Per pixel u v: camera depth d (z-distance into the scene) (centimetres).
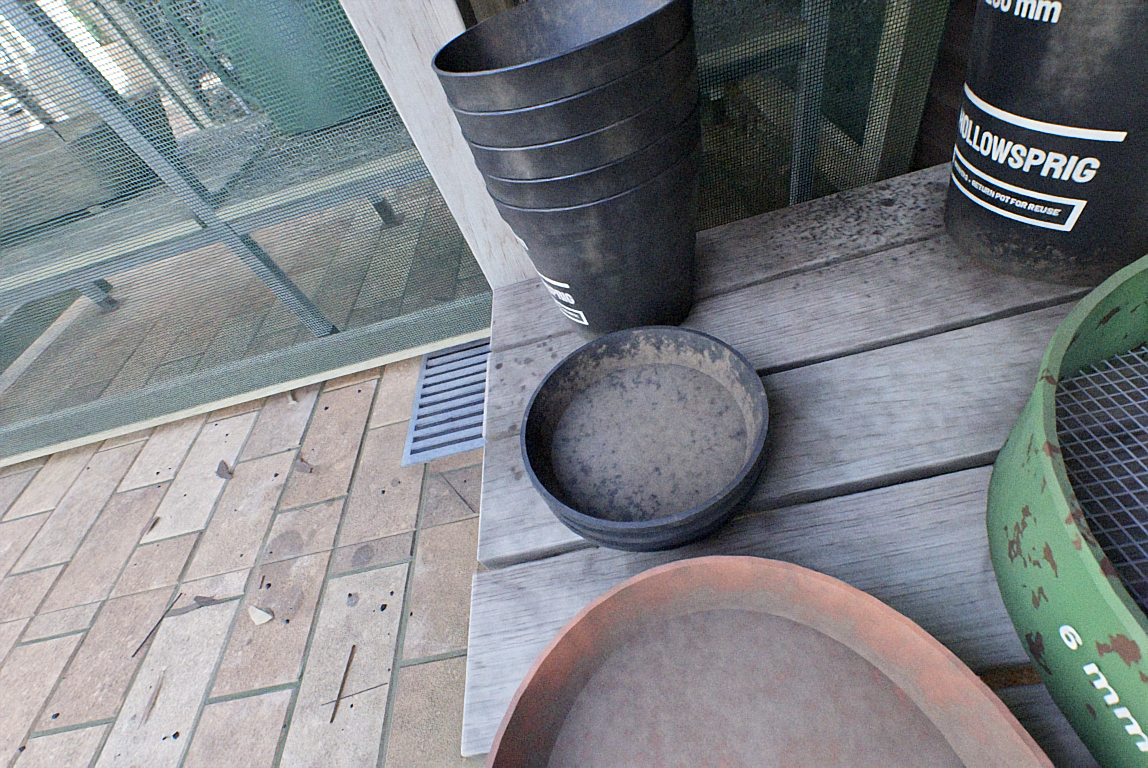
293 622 56.0
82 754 51.9
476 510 59.7
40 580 70.3
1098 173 25.2
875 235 38.6
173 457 81.4
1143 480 22.9
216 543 66.8
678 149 25.8
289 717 49.4
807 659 20.5
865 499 25.5
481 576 28.0
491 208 41.1
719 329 36.2
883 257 36.8
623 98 22.4
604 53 20.8
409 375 80.0
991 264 33.1
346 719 47.6
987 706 16.2
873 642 19.5
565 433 29.7
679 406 28.9
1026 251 30.6
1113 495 21.7
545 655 20.4
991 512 22.8
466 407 71.1
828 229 40.5
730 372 28.2
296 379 78.4
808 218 42.1
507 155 24.7
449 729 44.9
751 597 22.0
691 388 29.6
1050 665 18.4
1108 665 15.3
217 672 54.5
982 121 28.7
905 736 18.2
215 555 65.5
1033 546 18.5
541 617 25.7
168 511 73.2
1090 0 21.1
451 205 40.5
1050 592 17.6
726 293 38.5
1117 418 25.0
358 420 75.9
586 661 21.8
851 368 31.0
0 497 86.2
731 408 27.9
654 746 19.8
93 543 72.8
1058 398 26.4
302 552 62.1
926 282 34.2
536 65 20.8
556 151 23.7
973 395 27.8
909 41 51.8
